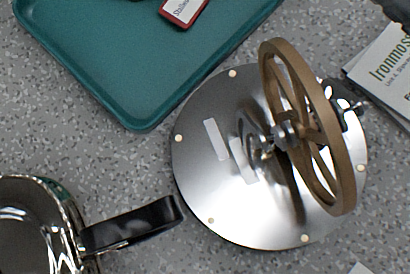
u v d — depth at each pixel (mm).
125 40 501
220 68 487
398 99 449
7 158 497
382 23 476
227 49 468
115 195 477
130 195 475
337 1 485
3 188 392
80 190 482
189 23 484
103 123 492
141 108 486
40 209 381
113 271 464
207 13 495
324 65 475
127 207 473
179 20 486
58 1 518
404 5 84
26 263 368
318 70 475
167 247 462
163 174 475
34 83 509
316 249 445
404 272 433
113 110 470
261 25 490
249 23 487
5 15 527
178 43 493
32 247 369
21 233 373
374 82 455
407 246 436
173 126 482
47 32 513
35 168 492
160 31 498
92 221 475
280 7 491
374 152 455
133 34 501
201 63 487
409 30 93
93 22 509
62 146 493
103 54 501
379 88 453
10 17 526
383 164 452
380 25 476
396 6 86
